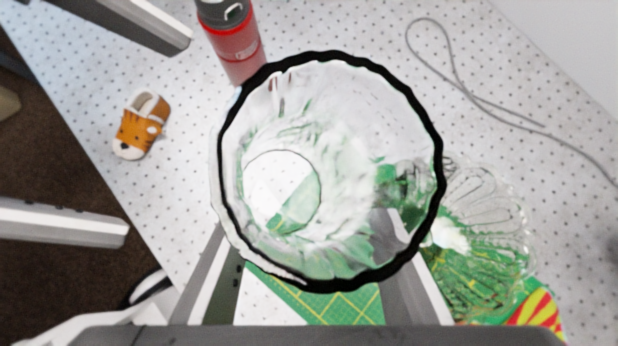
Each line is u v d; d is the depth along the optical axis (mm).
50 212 112
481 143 602
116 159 609
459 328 63
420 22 658
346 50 648
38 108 1470
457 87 624
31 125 1453
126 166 606
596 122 606
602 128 603
